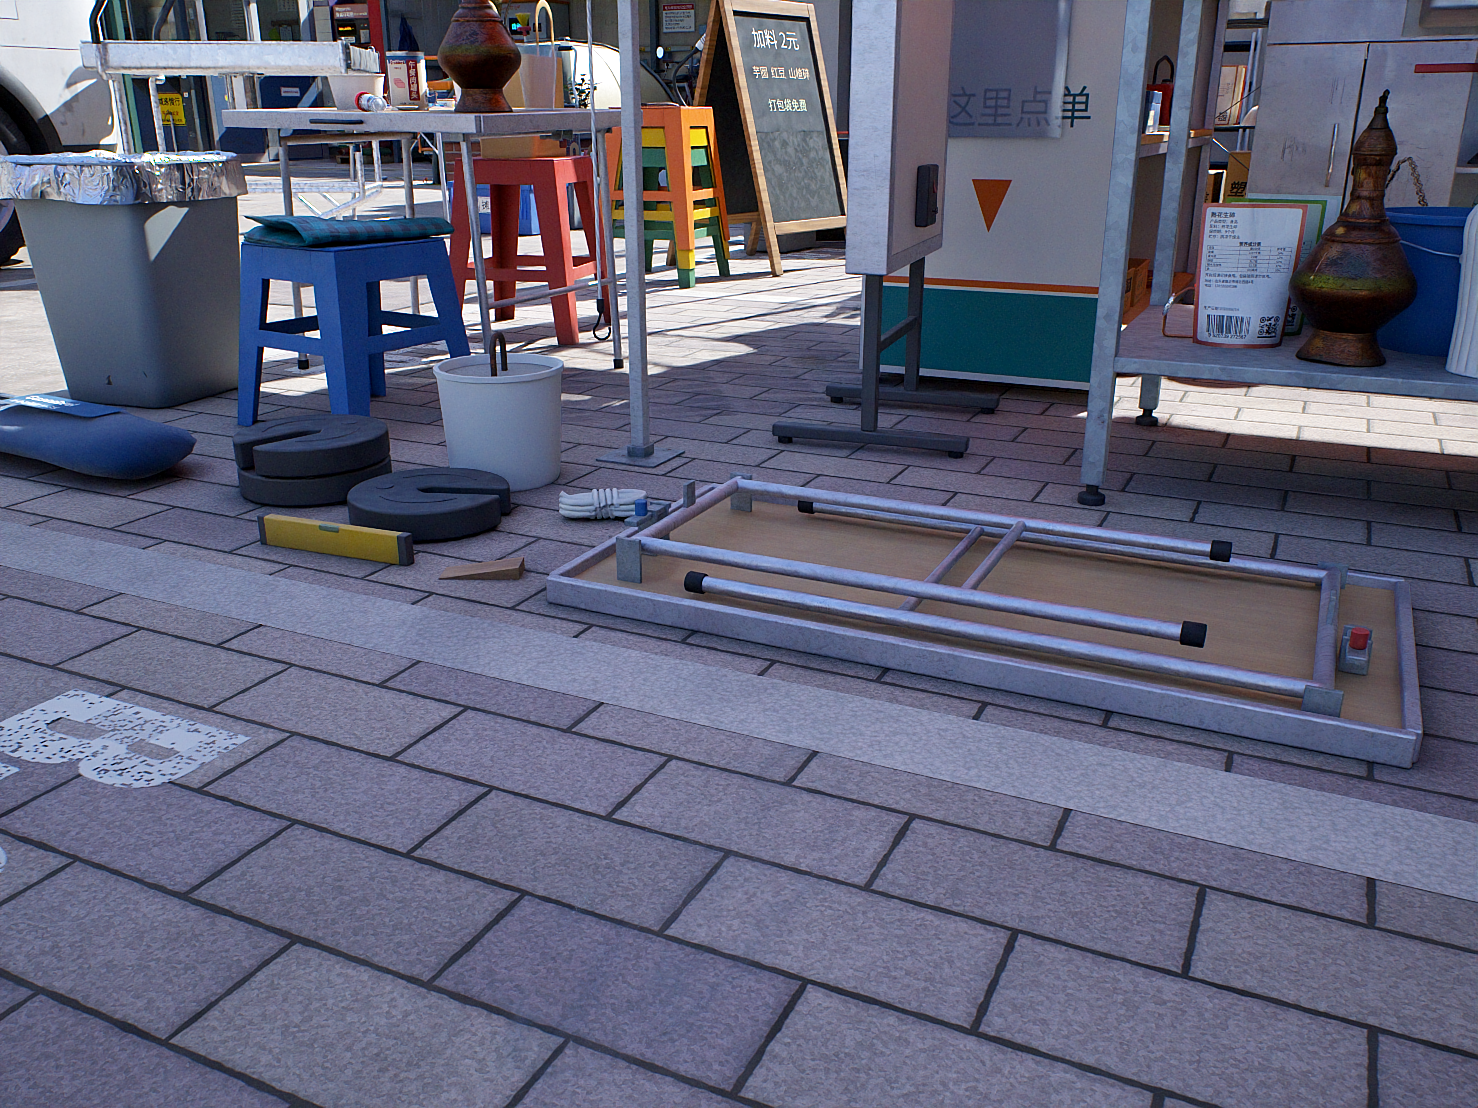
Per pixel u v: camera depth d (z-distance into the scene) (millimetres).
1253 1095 719
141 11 15450
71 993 804
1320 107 3433
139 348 2349
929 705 1193
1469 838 973
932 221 2119
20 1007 792
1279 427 2247
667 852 956
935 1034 767
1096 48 2218
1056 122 2286
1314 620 1344
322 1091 723
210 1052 754
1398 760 1076
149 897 903
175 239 2344
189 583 1505
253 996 801
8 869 937
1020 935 859
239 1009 790
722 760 1092
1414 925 870
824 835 979
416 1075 735
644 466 1998
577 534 1680
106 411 1955
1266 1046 757
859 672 1264
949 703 1197
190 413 2364
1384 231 1604
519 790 1044
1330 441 2150
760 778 1063
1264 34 7602
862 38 1840
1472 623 1383
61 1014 786
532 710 1184
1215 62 3404
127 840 974
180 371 2413
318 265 2073
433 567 1559
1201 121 3486
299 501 1786
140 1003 795
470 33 2290
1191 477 1939
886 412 2365
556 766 1083
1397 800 1028
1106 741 1124
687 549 1424
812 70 4528
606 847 963
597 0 15278
